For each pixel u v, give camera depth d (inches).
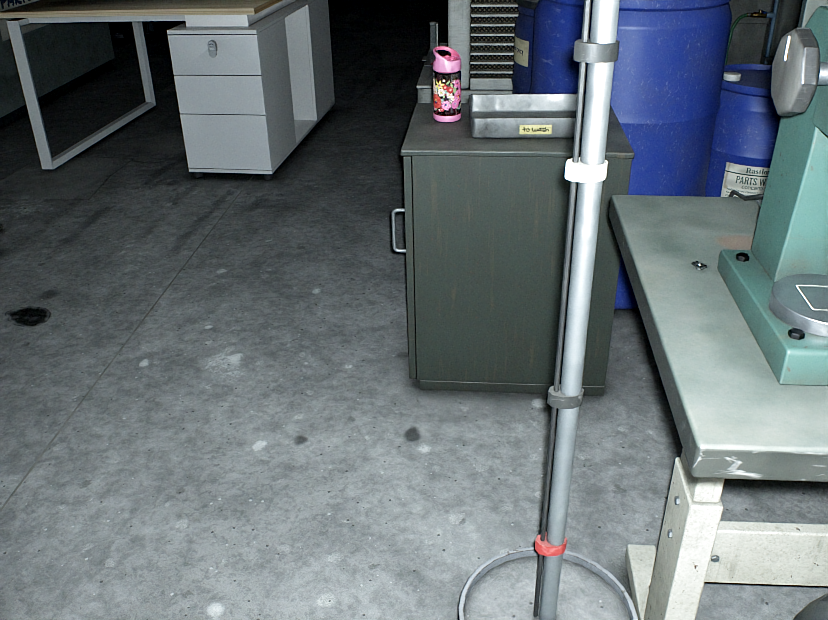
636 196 48.13
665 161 87.67
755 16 169.78
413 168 71.35
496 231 73.66
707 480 42.77
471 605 49.75
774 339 31.15
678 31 80.54
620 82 83.47
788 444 27.46
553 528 44.27
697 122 86.89
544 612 47.82
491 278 76.15
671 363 32.21
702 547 44.89
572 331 37.82
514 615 48.87
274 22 135.69
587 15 30.92
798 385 30.54
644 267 39.72
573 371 38.87
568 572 51.86
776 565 49.07
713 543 44.68
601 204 71.37
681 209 46.22
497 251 74.67
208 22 130.51
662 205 46.80
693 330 34.32
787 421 28.59
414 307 78.67
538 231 73.26
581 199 34.60
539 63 90.40
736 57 178.26
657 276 38.84
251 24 131.39
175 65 132.23
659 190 89.31
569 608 49.20
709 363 32.04
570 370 38.91
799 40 27.59
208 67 131.54
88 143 158.66
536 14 89.68
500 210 72.58
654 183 88.76
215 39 128.98
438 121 78.03
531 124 71.89
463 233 74.08
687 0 79.50
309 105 164.81
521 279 75.90
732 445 27.54
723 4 82.78
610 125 75.84
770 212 35.79
